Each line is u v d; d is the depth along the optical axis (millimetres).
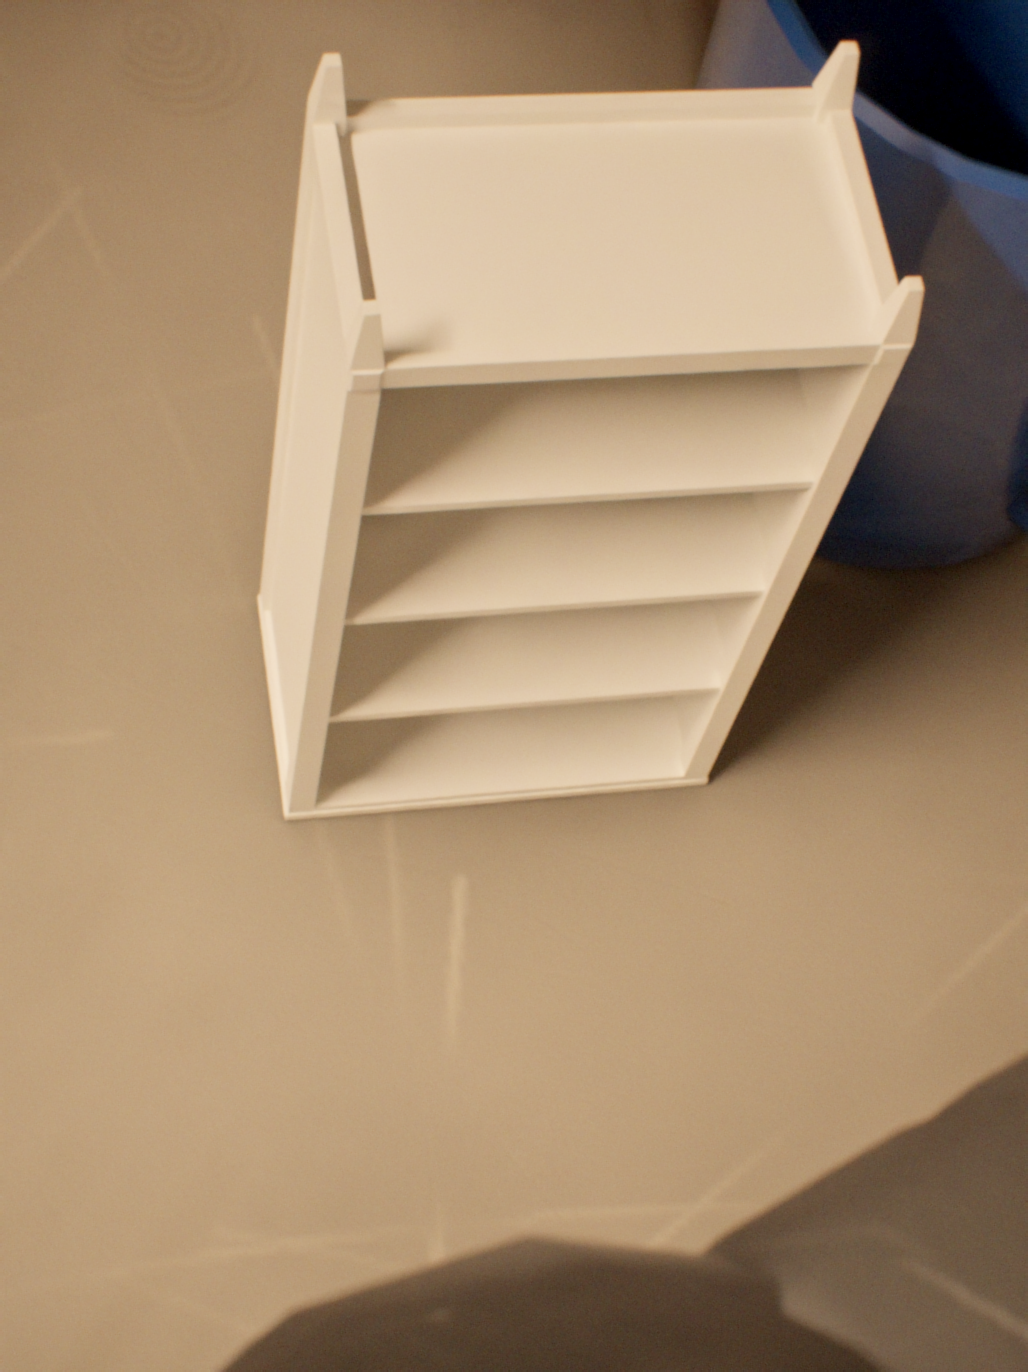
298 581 334
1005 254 324
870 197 285
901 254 330
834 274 282
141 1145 338
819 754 382
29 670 369
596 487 297
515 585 320
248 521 386
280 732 366
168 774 364
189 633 376
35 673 369
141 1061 344
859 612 395
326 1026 350
